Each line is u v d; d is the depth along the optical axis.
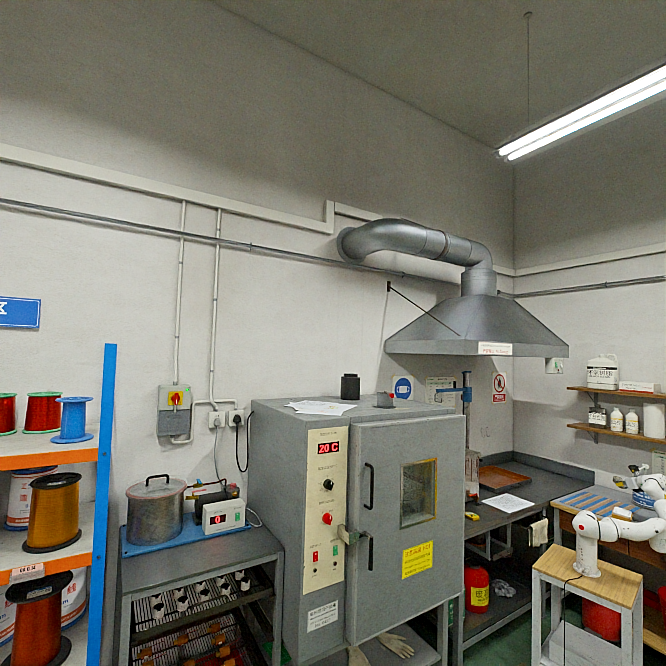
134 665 1.778
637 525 1.795
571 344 3.089
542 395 3.273
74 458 1.268
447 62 2.458
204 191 2.023
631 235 2.765
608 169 2.918
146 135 1.876
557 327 3.194
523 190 3.529
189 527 1.757
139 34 1.870
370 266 2.630
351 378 2.217
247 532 1.751
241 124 2.147
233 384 2.079
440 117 3.033
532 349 2.440
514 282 3.560
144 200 1.863
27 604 1.264
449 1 2.030
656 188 2.648
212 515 1.704
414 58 2.433
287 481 1.642
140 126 1.862
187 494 1.932
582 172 3.083
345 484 1.616
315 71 2.430
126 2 1.842
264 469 1.882
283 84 2.301
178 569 1.439
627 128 2.820
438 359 2.977
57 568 1.234
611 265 2.868
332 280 2.454
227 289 2.076
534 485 2.802
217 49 2.084
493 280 2.602
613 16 2.083
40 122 1.644
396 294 2.755
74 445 1.321
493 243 3.416
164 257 1.905
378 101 2.715
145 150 1.871
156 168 1.897
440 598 1.820
